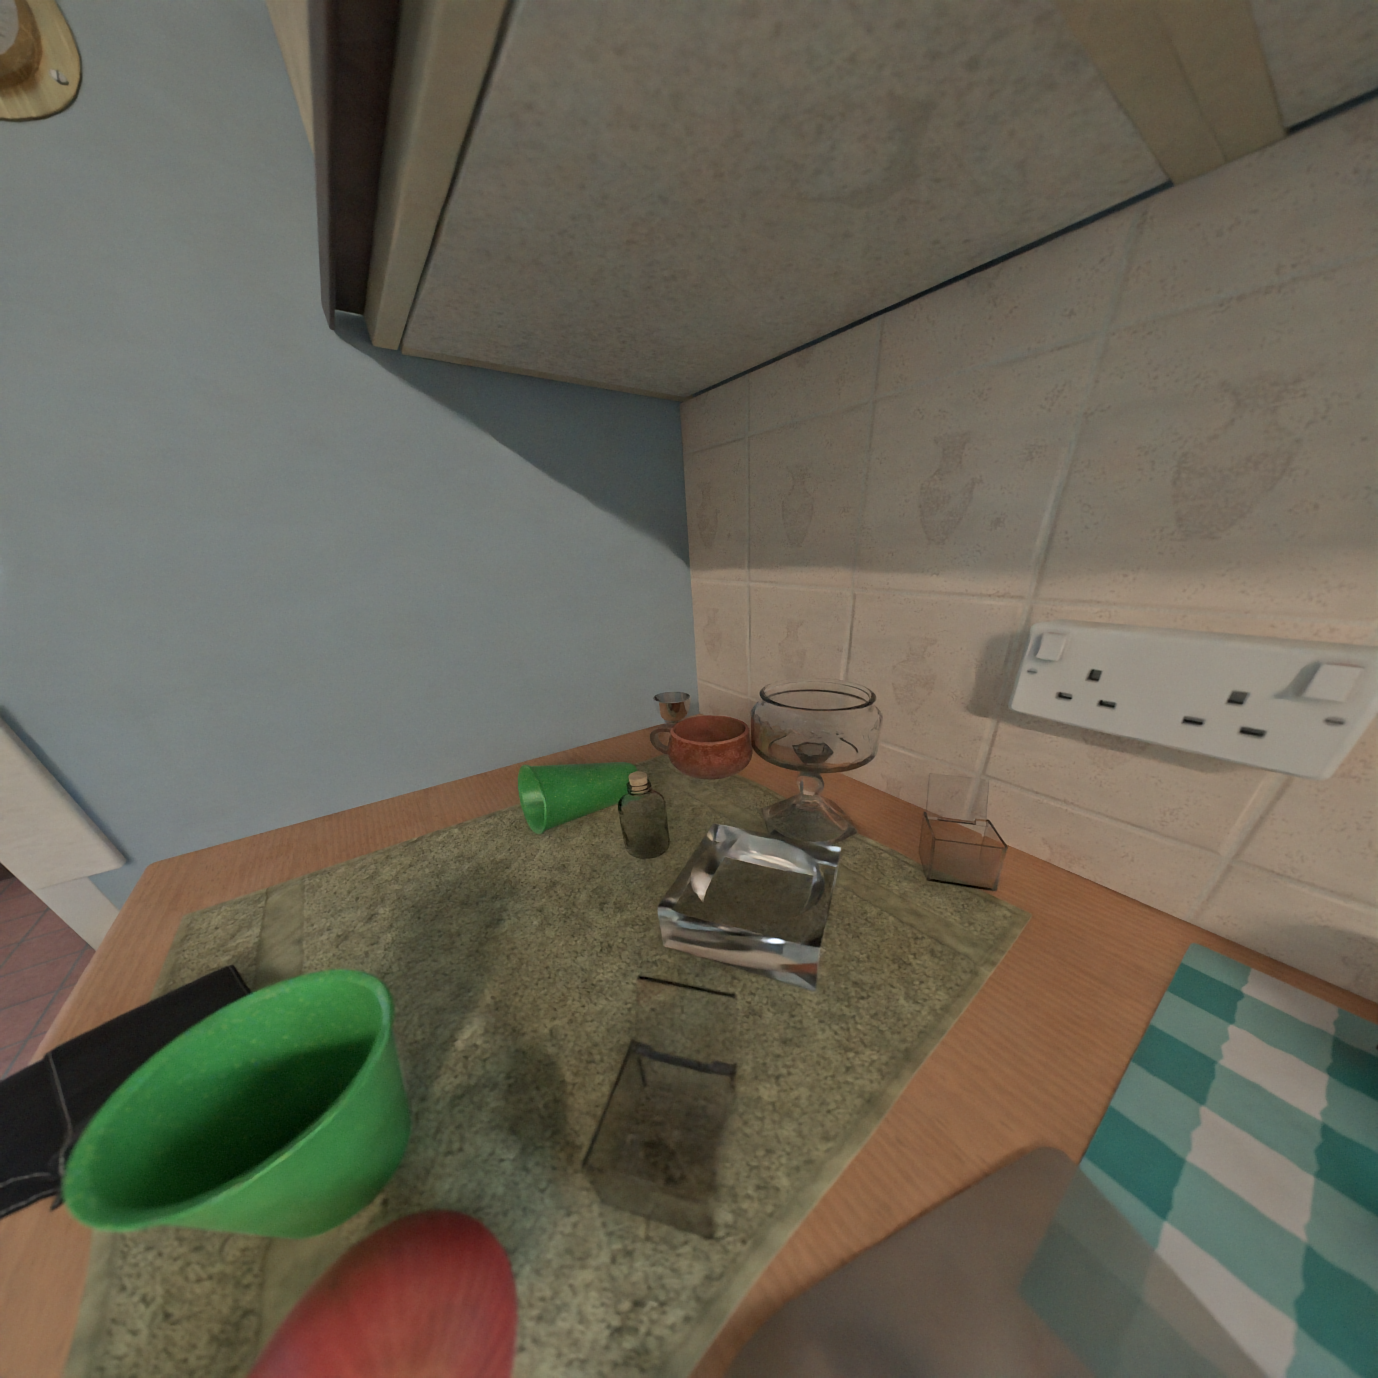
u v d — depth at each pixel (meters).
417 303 0.317
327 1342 0.124
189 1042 0.179
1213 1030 0.253
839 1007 0.268
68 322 0.301
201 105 0.301
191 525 0.363
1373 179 0.189
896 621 0.421
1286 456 0.227
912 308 0.331
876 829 0.437
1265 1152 0.203
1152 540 0.274
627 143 0.195
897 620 0.420
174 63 0.291
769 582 0.531
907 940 0.312
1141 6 0.150
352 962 0.307
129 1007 0.285
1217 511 0.250
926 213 0.242
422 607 0.474
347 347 0.378
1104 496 0.284
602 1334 0.159
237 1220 0.149
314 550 0.410
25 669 0.341
